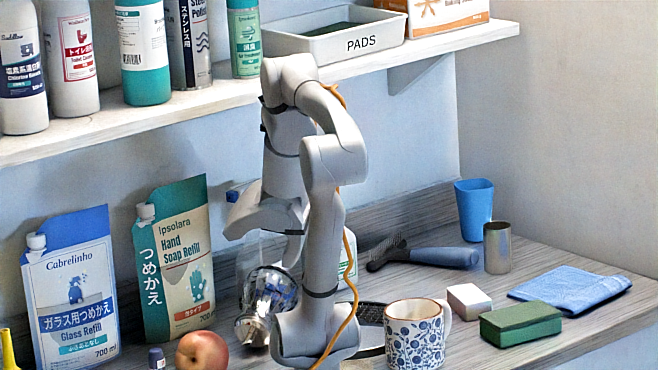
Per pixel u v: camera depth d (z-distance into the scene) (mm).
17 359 2473
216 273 2678
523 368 2387
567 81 2729
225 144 2661
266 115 2246
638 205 2667
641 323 2539
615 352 2545
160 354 2357
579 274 2674
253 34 2474
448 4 2695
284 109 2188
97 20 2466
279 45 2572
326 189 2009
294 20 2662
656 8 2536
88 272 2438
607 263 2756
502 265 2723
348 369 2403
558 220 2826
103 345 2466
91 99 2343
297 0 2695
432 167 2959
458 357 2420
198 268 2558
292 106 2218
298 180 2290
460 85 2945
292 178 2282
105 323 2465
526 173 2862
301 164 2016
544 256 2795
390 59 2580
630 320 2520
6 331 2280
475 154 2958
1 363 2457
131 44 2348
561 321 2477
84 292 2437
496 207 2947
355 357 2436
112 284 2474
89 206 2522
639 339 2576
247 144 2689
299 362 2255
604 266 2731
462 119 2963
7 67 2239
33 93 2258
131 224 2577
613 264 2745
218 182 2667
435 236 2926
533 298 2595
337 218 2071
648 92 2591
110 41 2487
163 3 2426
